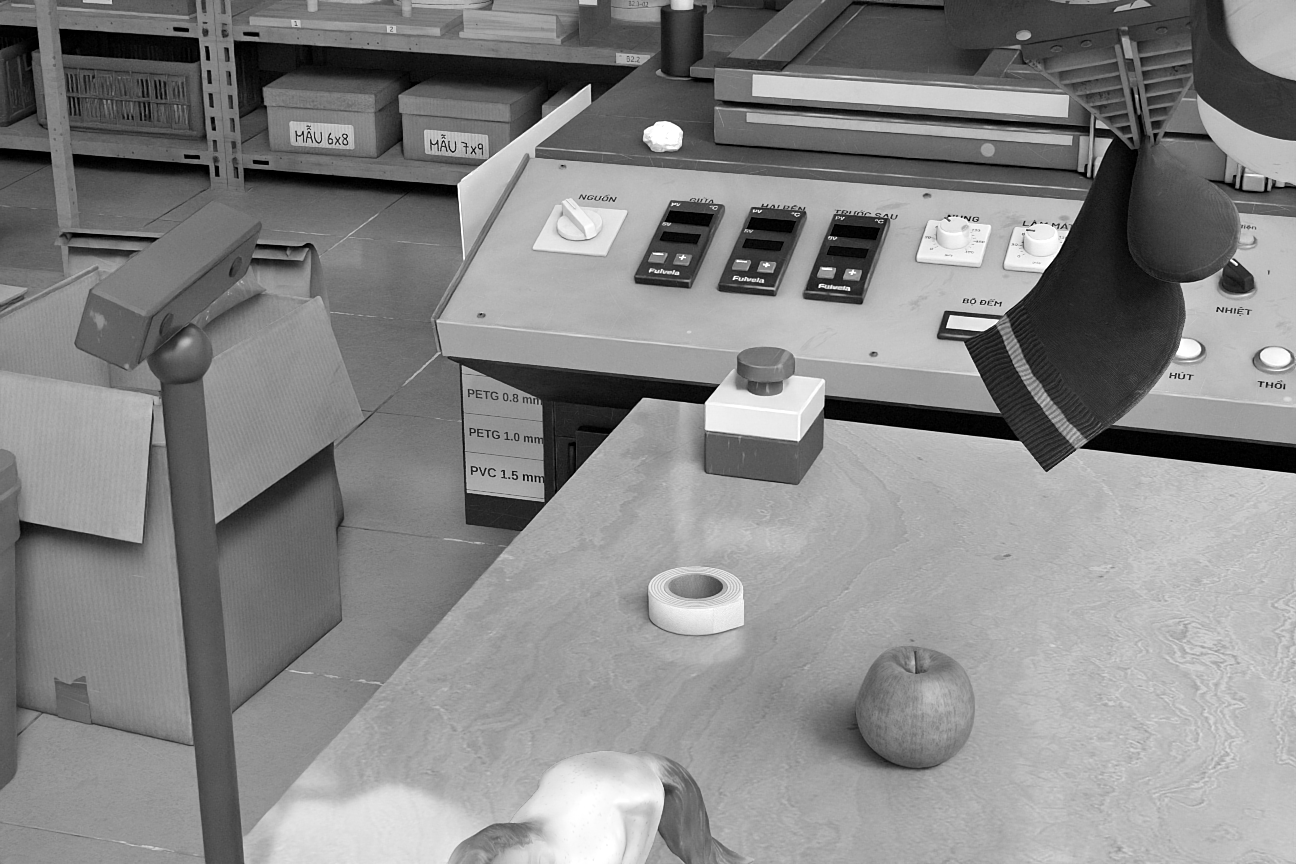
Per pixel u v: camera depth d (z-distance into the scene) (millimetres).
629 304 1866
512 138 4788
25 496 2712
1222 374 1728
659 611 1401
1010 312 1057
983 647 1380
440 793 1232
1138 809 1213
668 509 1565
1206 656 1368
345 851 1181
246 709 2893
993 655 1371
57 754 2795
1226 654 1370
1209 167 1921
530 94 4843
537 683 1343
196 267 965
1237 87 623
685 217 1935
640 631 1402
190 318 976
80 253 3215
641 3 4817
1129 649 1377
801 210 1928
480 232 1957
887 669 1241
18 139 5073
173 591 2729
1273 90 615
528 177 2021
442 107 4797
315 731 2842
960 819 1205
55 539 2766
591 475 1619
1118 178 1008
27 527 2778
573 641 1390
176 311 950
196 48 5256
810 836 1191
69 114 5087
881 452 1653
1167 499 1575
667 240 1912
